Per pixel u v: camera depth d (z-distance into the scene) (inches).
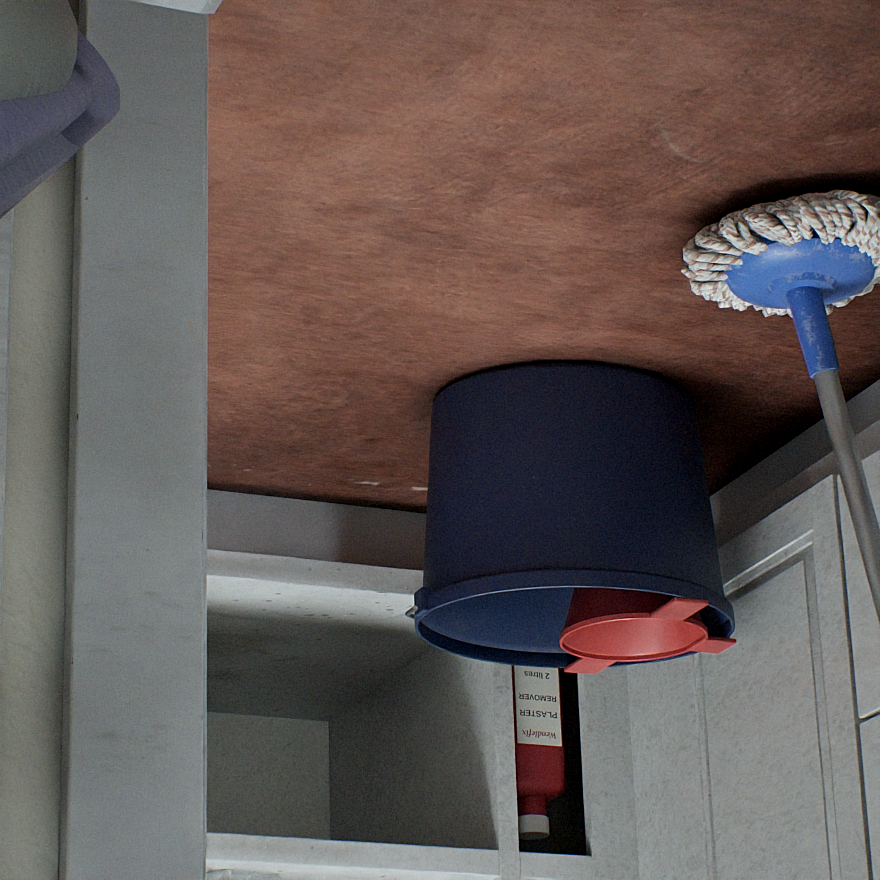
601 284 104.16
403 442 119.83
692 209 98.06
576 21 84.87
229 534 124.42
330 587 123.25
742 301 100.73
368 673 136.97
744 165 94.80
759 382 114.29
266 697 140.73
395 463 122.35
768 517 114.78
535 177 95.21
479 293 104.63
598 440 109.79
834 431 96.70
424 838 130.72
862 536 95.53
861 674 106.11
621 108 90.49
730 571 117.47
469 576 108.12
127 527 56.69
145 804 54.65
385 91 88.87
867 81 89.20
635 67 87.82
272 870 118.92
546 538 107.65
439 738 130.37
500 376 111.21
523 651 117.30
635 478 109.68
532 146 92.94
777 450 122.07
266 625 128.53
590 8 84.13
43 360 58.04
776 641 112.93
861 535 95.57
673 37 86.02
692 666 119.88
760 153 93.96
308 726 145.22
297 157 93.20
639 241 100.54
